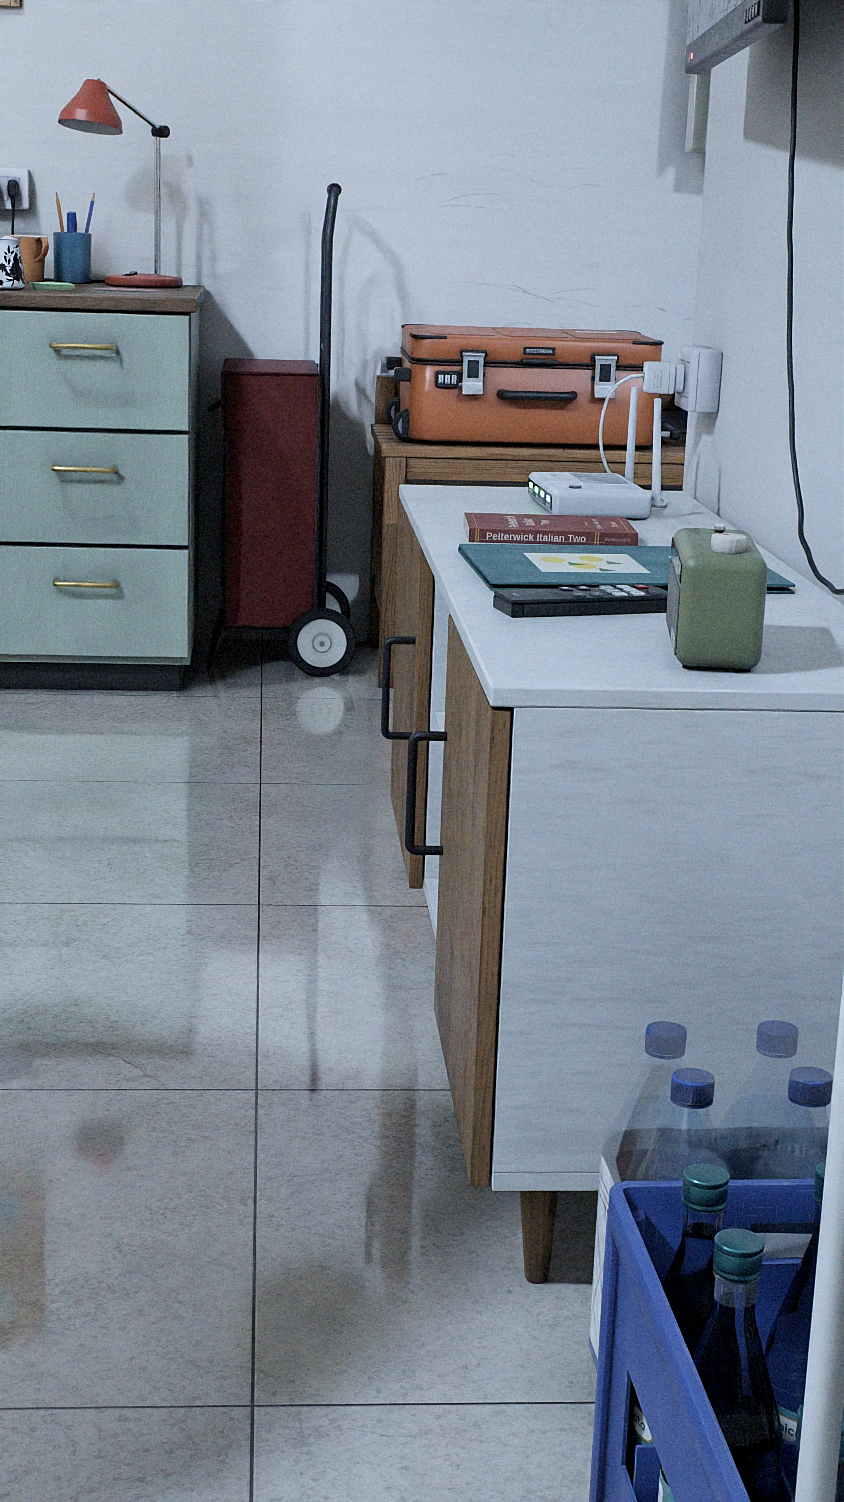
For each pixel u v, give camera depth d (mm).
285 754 3557
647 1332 1344
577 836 1693
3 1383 1662
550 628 1886
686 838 1700
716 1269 1302
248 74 4171
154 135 4087
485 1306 1801
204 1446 1587
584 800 1685
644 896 1711
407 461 3953
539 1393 1673
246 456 4024
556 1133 1763
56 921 2709
